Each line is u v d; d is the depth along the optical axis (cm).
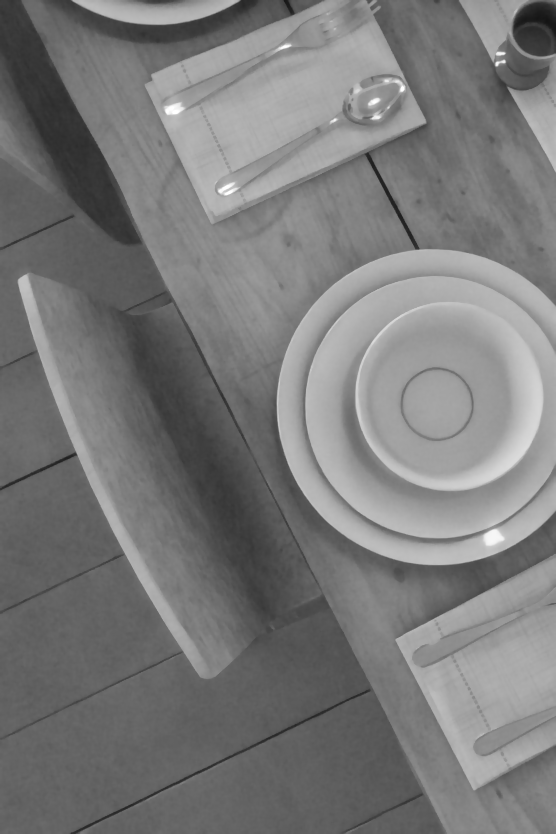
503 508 85.9
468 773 86.3
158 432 104.5
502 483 86.6
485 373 86.3
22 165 89.2
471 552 85.9
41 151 99.7
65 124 119.4
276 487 88.6
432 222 90.8
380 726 160.9
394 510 86.1
